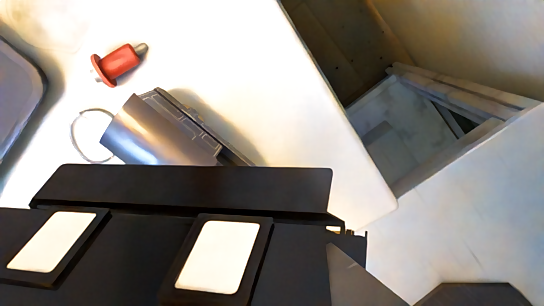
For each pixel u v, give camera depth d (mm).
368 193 430
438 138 1105
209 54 400
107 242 128
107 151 438
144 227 130
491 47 604
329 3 1166
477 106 566
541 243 507
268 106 410
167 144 338
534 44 483
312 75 398
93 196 149
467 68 776
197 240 120
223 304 100
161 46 401
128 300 108
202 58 401
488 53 631
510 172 484
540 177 483
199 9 388
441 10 688
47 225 138
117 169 159
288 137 418
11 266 125
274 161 427
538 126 466
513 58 562
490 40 590
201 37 396
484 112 540
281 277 106
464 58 751
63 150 442
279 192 133
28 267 123
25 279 118
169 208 139
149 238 126
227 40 394
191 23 392
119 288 112
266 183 137
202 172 147
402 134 1109
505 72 621
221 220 125
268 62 398
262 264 110
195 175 147
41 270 121
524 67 550
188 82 409
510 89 650
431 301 533
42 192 157
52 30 405
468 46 689
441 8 682
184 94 413
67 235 132
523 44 508
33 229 136
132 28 398
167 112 359
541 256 512
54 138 439
